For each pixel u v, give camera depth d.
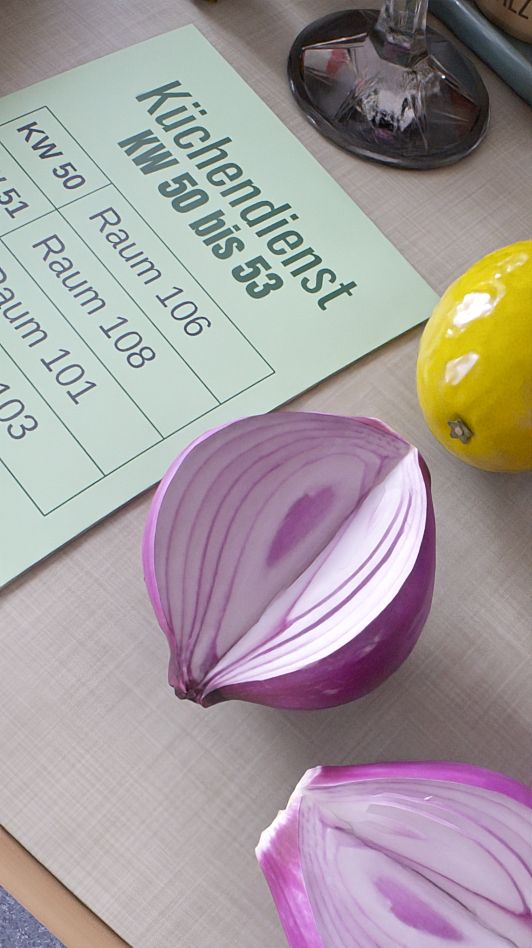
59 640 0.183
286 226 0.215
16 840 0.175
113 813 0.180
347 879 0.143
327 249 0.217
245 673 0.150
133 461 0.193
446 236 0.230
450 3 0.237
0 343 0.189
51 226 0.198
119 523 0.191
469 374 0.169
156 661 0.188
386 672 0.158
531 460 0.189
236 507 0.147
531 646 0.213
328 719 0.196
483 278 0.169
